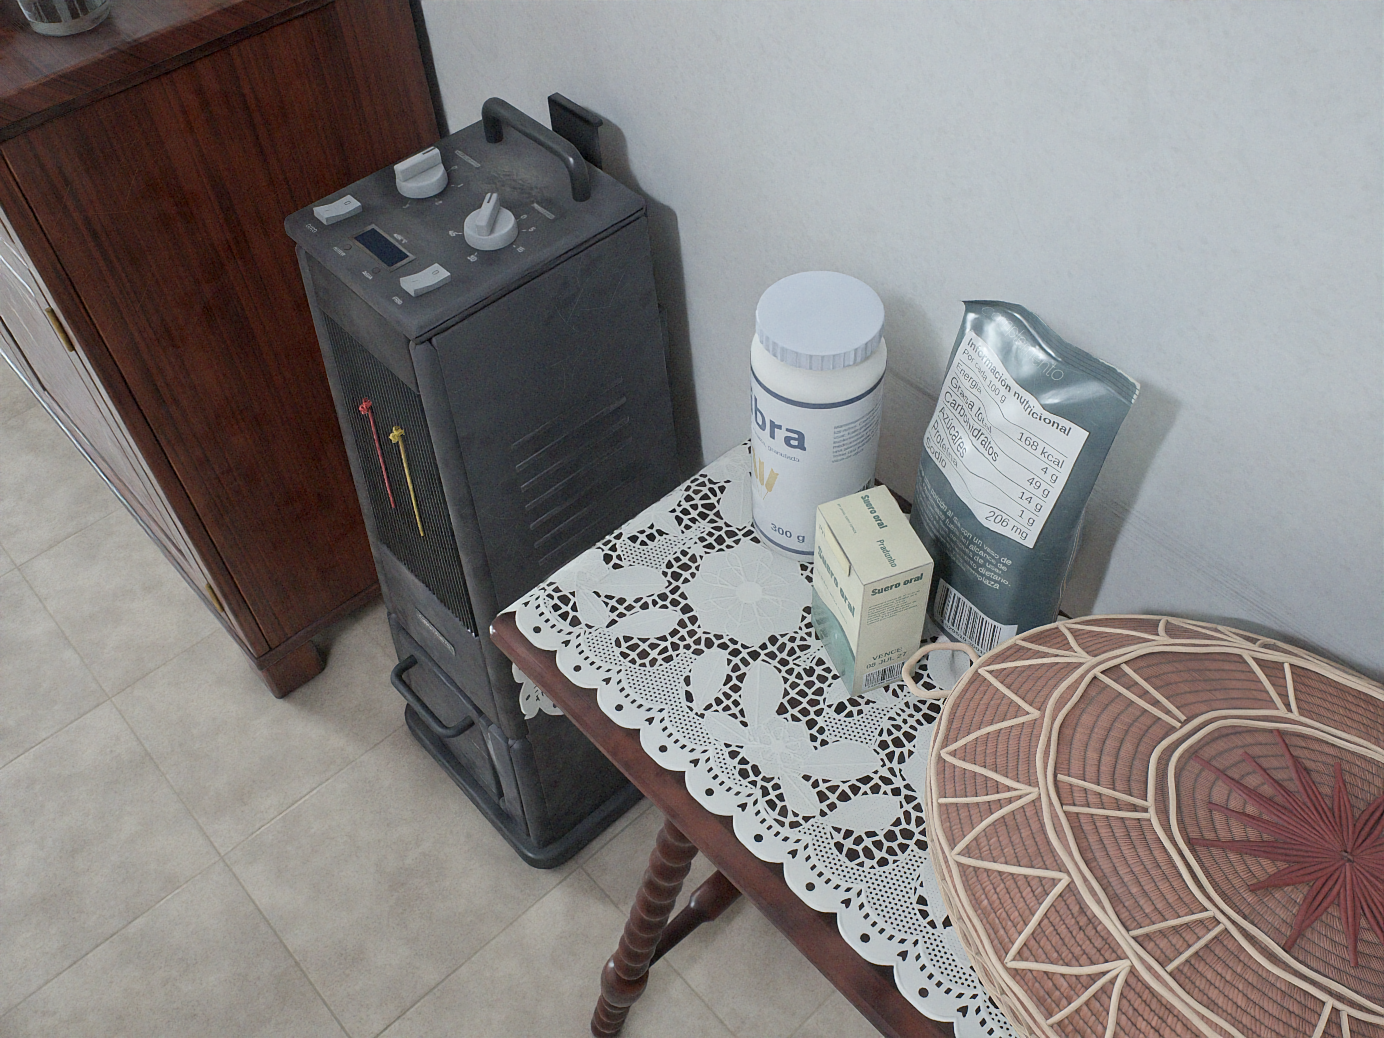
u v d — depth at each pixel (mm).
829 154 865
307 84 1142
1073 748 604
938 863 627
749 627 846
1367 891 543
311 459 1406
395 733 1565
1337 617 747
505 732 1252
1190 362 725
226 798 1515
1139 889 556
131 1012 1352
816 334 740
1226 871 554
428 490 1052
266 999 1355
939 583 799
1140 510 826
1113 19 640
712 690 815
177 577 1742
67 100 991
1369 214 593
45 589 1738
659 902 995
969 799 620
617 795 1451
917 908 715
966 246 813
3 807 1519
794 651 833
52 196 1039
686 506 916
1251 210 640
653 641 842
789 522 847
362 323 961
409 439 1020
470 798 1475
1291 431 698
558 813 1382
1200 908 546
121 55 999
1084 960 554
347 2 1124
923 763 774
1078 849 571
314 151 1187
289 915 1416
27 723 1596
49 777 1544
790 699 809
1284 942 533
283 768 1539
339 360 1053
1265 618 793
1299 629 776
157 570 1752
